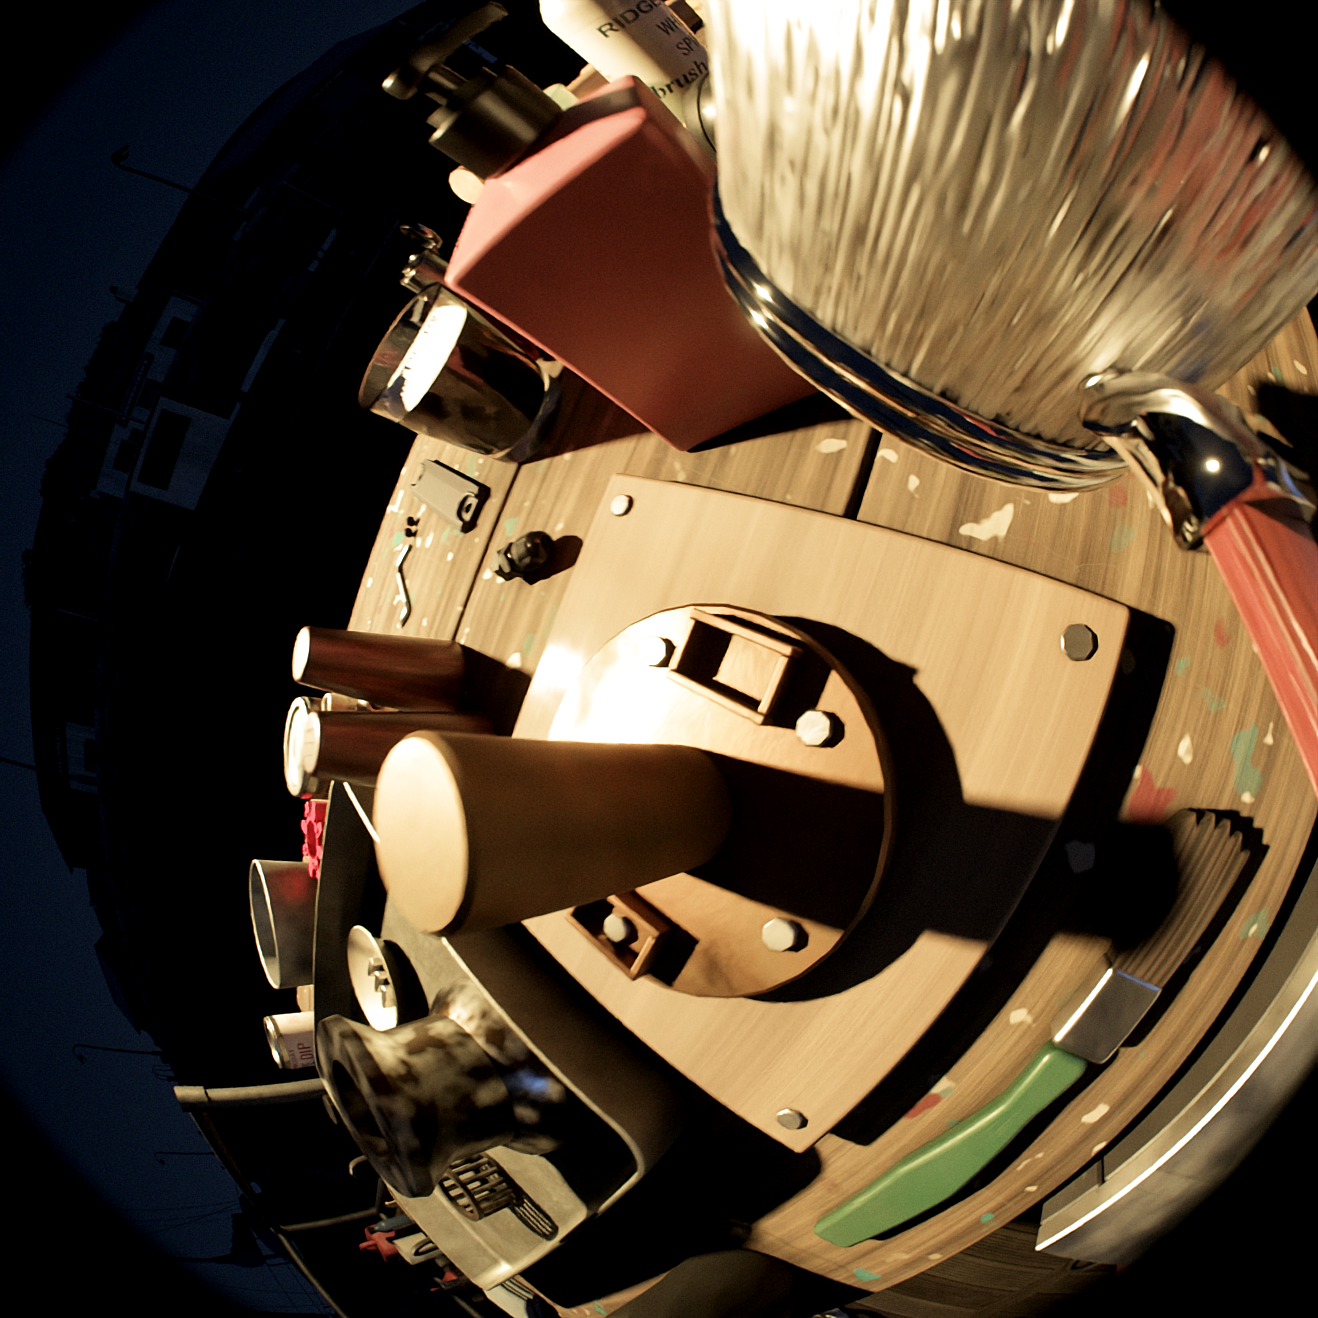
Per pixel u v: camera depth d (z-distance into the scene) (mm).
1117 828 88
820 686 124
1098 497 108
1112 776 94
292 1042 331
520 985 176
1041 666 102
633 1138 108
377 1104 118
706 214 103
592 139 84
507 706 252
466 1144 132
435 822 73
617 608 194
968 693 113
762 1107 111
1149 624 93
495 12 53
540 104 85
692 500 182
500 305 128
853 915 104
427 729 223
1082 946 84
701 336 148
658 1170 135
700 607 152
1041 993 87
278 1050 312
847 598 140
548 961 201
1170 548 90
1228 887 50
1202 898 56
